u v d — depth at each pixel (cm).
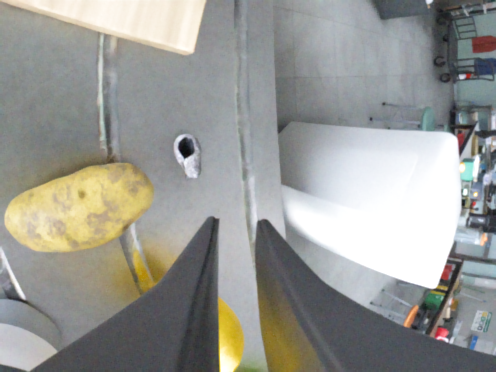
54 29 9.8
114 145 12.0
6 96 7.1
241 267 17.3
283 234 21.3
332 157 88.7
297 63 142.4
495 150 200.9
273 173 21.4
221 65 18.8
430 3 216.1
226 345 8.6
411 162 70.4
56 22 9.9
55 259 7.0
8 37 7.4
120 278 10.0
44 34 9.3
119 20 11.6
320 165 87.0
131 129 13.2
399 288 244.8
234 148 18.8
